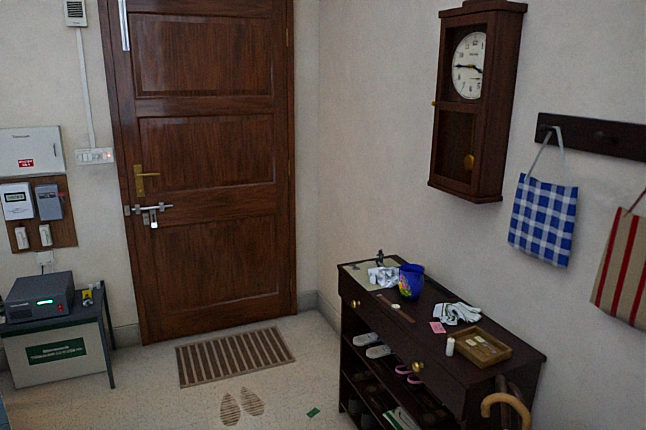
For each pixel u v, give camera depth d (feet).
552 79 4.056
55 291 7.119
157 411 7.353
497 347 4.530
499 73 4.340
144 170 8.195
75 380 8.040
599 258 3.824
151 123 7.989
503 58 4.307
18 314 6.852
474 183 4.675
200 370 8.404
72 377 8.090
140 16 7.421
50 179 7.609
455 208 5.595
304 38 8.771
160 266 8.830
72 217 7.937
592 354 3.981
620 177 3.564
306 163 9.583
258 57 8.410
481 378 4.097
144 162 8.154
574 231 4.033
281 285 10.075
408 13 6.009
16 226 7.594
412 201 6.478
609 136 3.439
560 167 4.096
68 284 7.436
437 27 5.487
